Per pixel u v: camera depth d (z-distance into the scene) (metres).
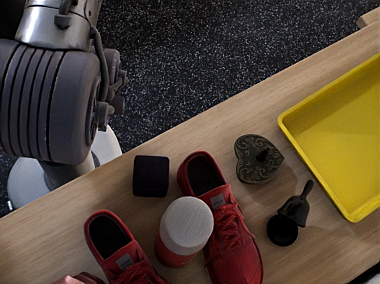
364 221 0.876
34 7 0.359
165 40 2.103
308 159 0.867
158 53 2.079
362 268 0.848
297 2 2.234
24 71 0.328
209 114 0.914
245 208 0.863
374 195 0.889
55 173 1.351
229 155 0.892
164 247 0.648
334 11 2.237
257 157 0.849
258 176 0.849
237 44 2.131
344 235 0.864
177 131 0.897
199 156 0.841
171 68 2.062
